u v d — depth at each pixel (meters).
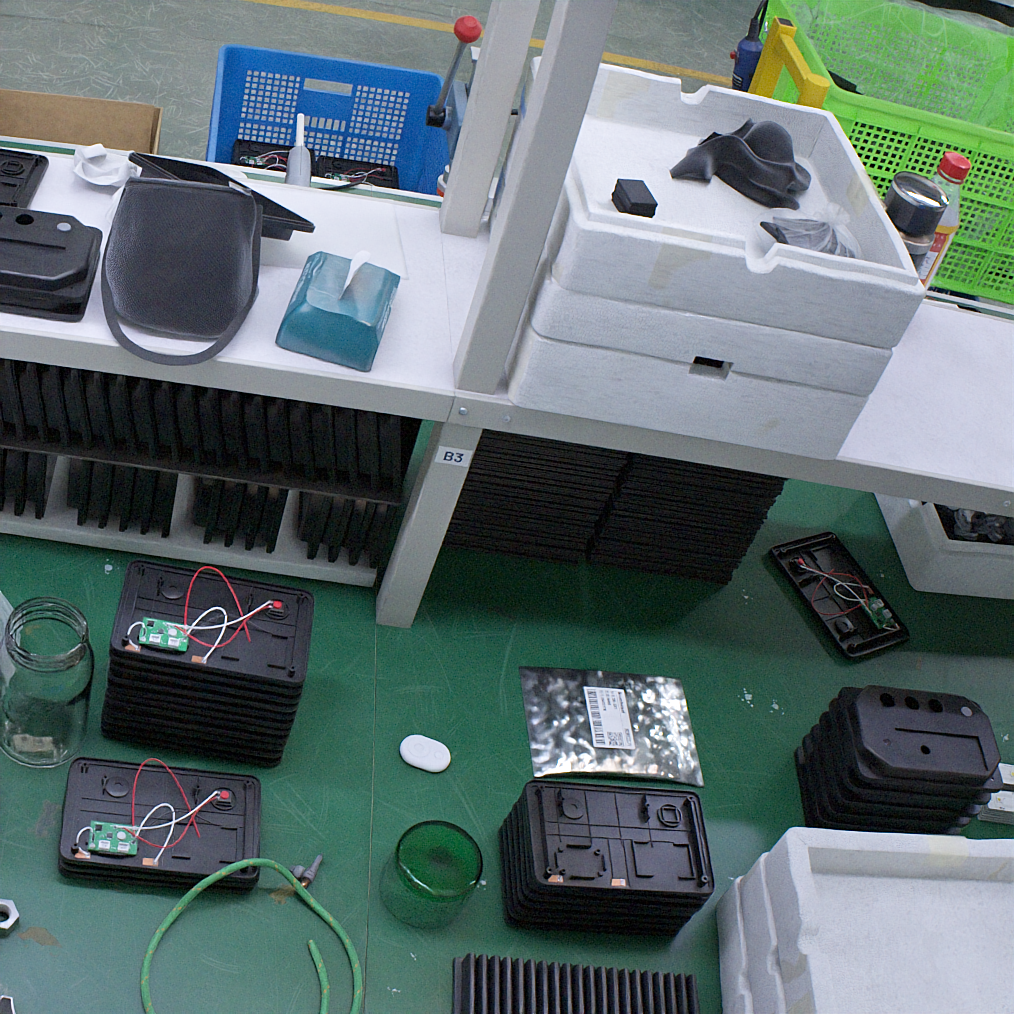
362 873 1.315
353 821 1.357
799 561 1.601
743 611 1.559
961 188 2.331
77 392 1.441
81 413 1.462
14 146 2.190
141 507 1.553
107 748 1.412
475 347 1.240
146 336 1.315
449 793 1.381
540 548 1.591
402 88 2.997
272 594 1.375
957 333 1.393
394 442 1.413
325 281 1.310
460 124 1.800
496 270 1.176
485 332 1.226
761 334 1.145
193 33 4.048
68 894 1.294
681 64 4.143
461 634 1.527
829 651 1.517
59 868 1.305
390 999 1.221
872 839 1.151
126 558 1.592
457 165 1.402
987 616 1.559
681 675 1.491
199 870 1.281
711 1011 1.202
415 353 1.314
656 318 1.159
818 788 1.340
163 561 1.591
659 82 1.300
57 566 1.581
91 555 1.594
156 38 4.014
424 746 1.407
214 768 1.398
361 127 3.088
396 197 2.134
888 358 1.133
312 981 1.234
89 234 1.349
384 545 1.527
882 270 1.086
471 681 1.481
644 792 1.278
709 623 1.545
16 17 4.078
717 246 1.103
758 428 1.220
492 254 1.180
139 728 1.410
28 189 1.476
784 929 1.124
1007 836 1.329
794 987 1.082
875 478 1.240
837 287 1.096
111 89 3.787
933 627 1.545
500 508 1.562
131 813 1.322
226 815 1.324
